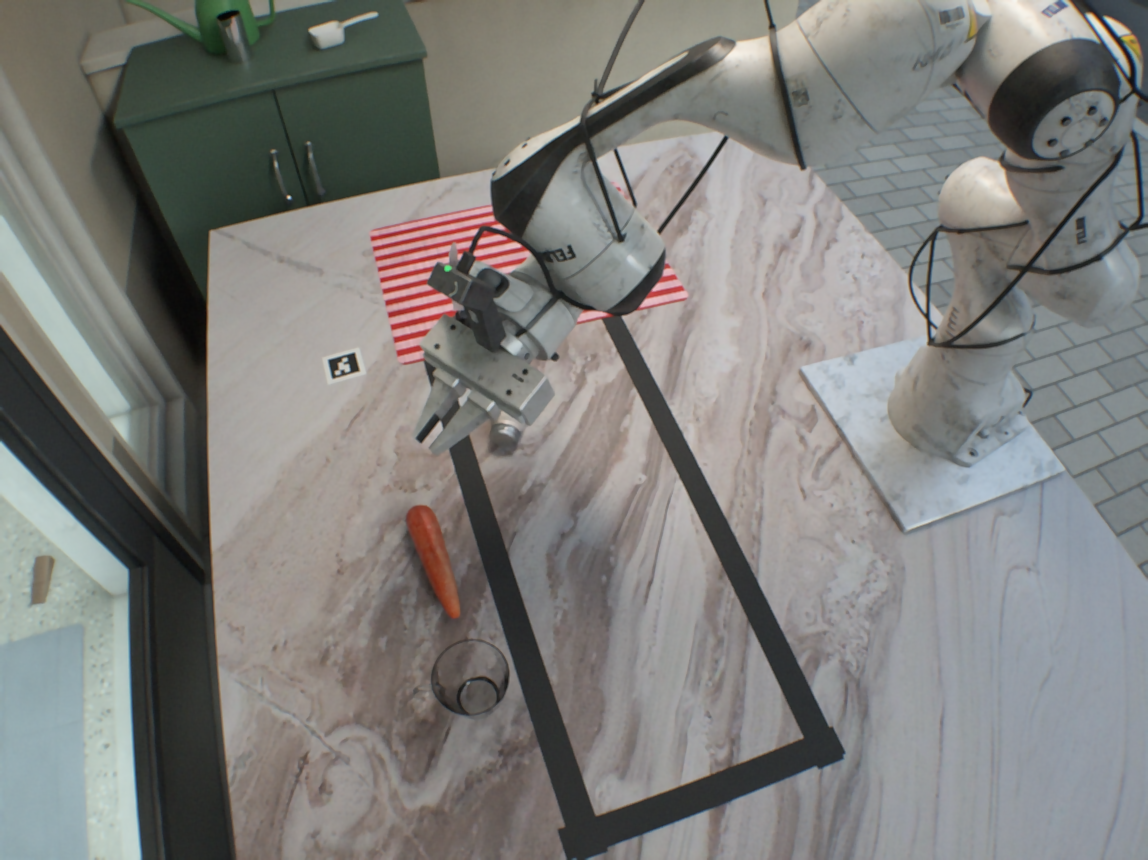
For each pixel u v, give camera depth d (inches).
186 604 59.55
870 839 27.95
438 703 31.65
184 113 55.36
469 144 84.80
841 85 19.17
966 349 34.00
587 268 25.51
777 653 32.96
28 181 50.74
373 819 28.64
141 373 68.45
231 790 29.12
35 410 42.11
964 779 29.21
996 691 31.52
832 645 33.14
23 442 40.43
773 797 29.14
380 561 35.84
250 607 34.27
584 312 46.18
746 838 28.18
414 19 70.88
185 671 54.93
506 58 77.72
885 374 42.63
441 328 29.20
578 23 77.05
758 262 49.34
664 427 40.79
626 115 22.13
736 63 20.36
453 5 71.06
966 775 29.31
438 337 29.07
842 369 42.84
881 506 37.66
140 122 54.00
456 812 28.88
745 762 30.04
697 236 50.98
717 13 81.06
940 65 18.51
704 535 36.71
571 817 28.78
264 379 43.05
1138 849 26.74
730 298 47.13
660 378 42.97
